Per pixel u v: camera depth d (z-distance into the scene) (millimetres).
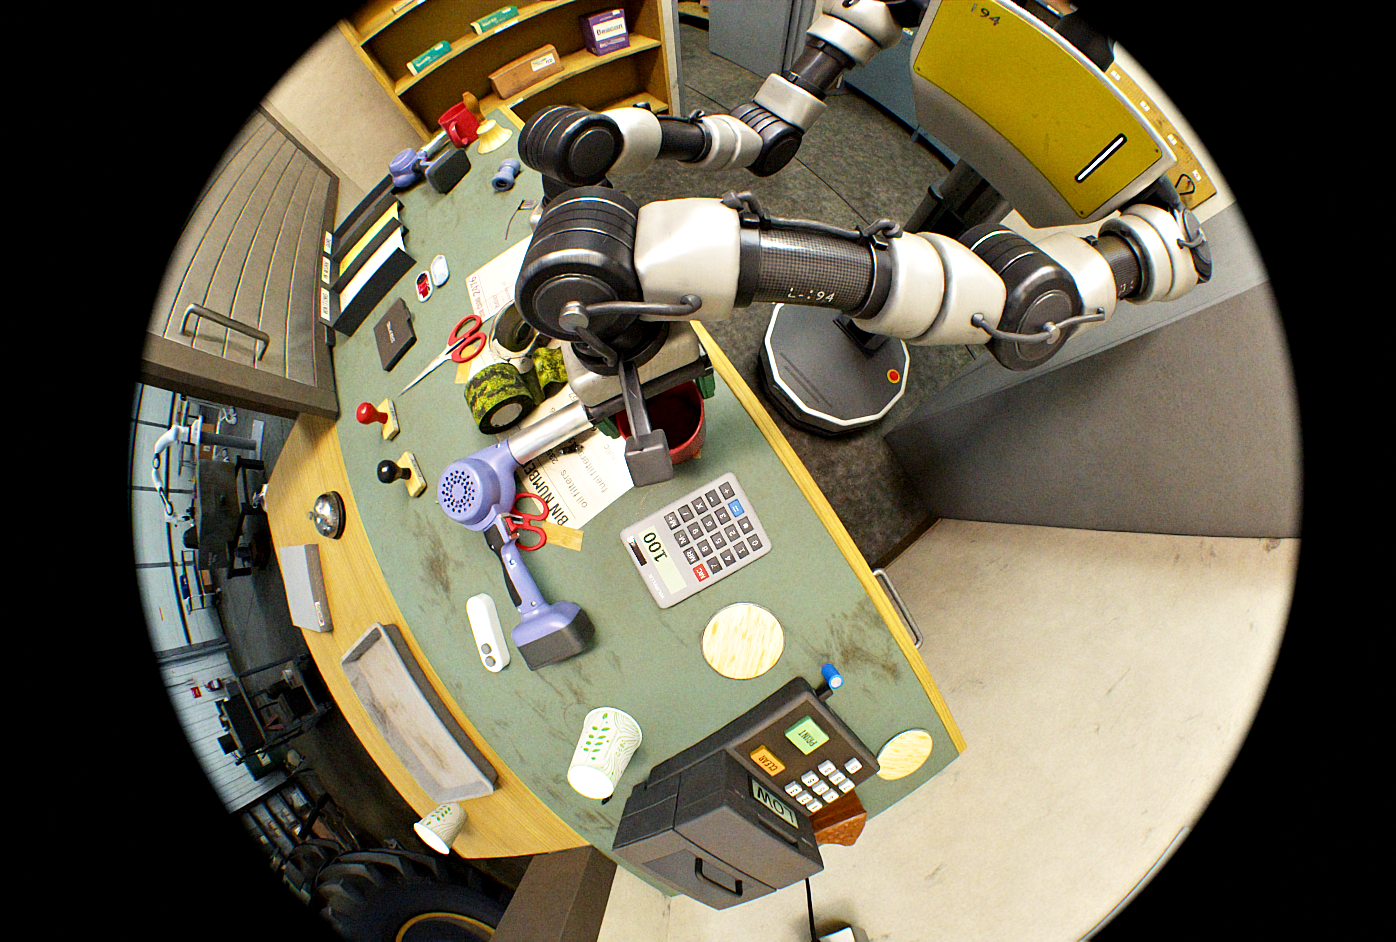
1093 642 352
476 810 388
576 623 360
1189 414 205
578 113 173
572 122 170
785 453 420
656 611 411
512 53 562
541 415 421
